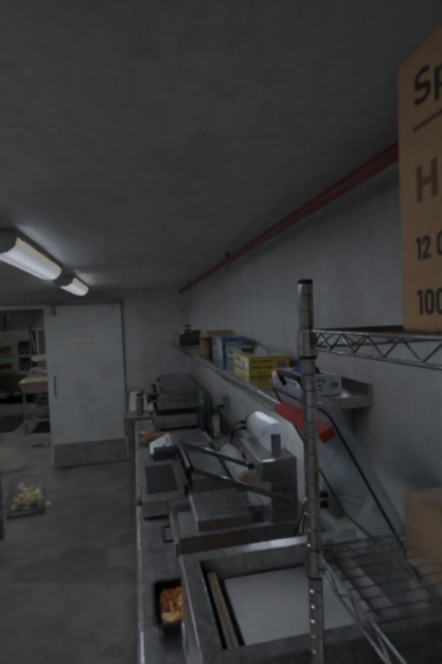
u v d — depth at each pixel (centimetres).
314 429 68.2
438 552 57.6
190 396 386.3
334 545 70.6
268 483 163.4
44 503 411.0
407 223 47.5
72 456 544.9
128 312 558.6
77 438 545.6
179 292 556.9
